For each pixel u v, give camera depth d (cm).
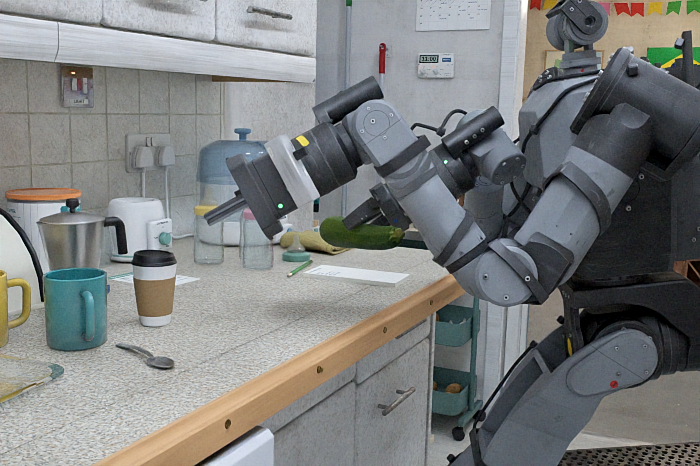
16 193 137.0
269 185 103.2
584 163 97.4
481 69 298.8
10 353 101.0
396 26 311.9
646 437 300.8
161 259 112.4
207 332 112.6
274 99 247.0
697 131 93.4
